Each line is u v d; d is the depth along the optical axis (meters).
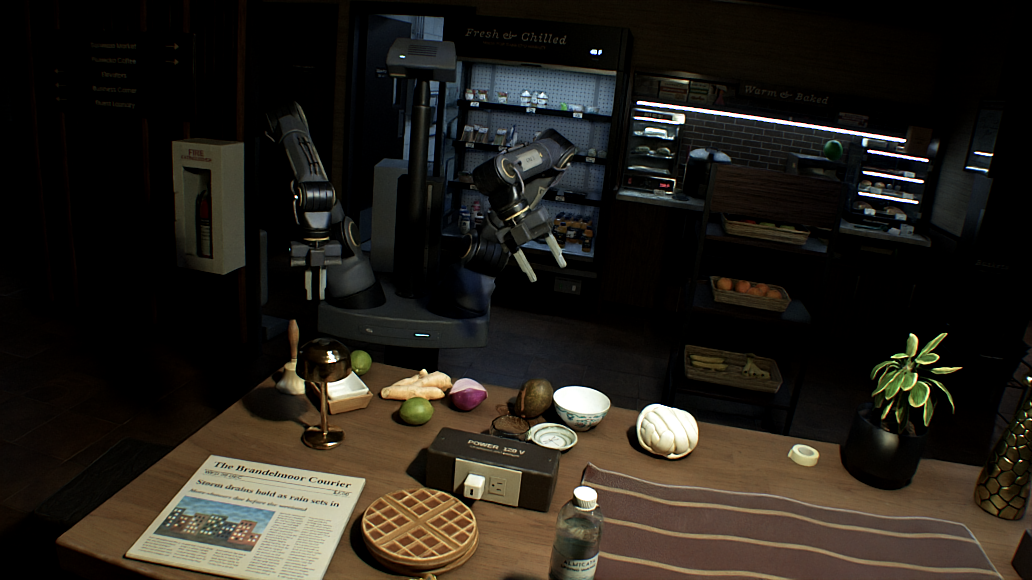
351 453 1.217
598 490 1.171
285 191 5.932
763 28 4.624
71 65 3.272
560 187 5.184
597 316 4.797
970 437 3.416
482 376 3.684
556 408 1.367
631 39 4.579
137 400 3.024
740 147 4.886
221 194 3.074
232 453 1.169
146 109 3.240
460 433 1.178
